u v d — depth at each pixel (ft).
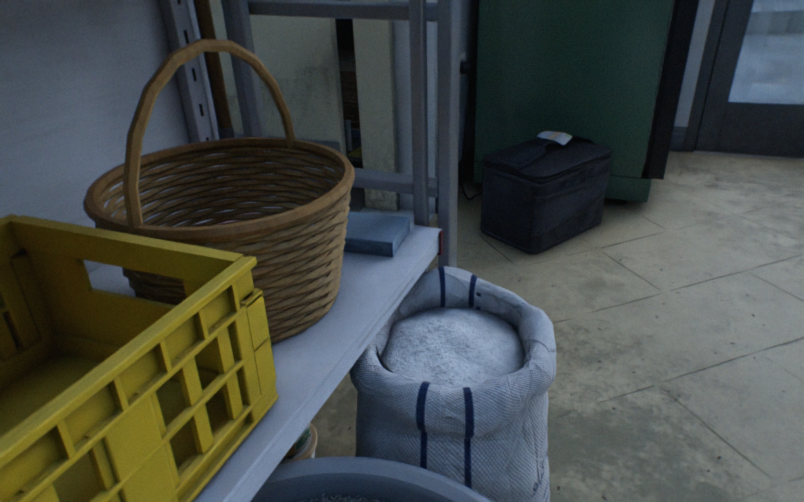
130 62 2.603
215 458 1.544
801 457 3.593
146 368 1.266
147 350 1.233
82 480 1.527
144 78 2.681
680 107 7.936
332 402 4.050
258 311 1.582
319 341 2.030
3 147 2.178
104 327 1.860
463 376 2.313
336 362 1.936
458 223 6.427
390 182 2.884
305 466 2.031
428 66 5.951
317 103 6.346
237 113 6.715
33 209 2.308
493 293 2.700
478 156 7.002
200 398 1.431
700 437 3.718
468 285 2.717
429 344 2.484
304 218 1.802
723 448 3.643
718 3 7.307
